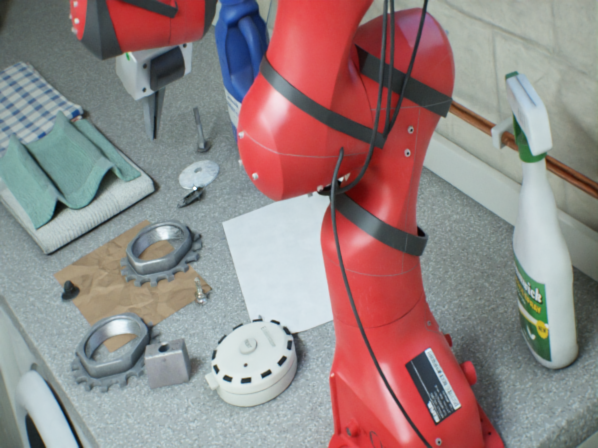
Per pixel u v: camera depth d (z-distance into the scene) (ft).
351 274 4.350
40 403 6.829
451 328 5.130
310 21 3.929
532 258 4.649
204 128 6.985
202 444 4.936
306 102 3.989
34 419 6.856
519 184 5.500
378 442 4.507
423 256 5.562
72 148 6.897
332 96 3.995
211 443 4.928
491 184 5.628
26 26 8.789
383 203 4.295
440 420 4.374
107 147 6.856
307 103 3.990
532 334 4.805
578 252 5.188
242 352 5.110
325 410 4.921
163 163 6.784
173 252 5.905
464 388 4.456
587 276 5.184
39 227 6.410
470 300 5.242
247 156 4.101
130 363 5.374
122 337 5.617
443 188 5.948
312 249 5.802
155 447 4.989
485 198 5.715
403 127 4.191
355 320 4.433
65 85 7.867
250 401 5.029
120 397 5.290
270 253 5.857
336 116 4.022
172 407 5.157
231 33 6.375
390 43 4.019
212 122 7.018
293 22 3.968
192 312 5.645
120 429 5.126
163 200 6.477
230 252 5.952
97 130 7.277
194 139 6.913
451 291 5.320
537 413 4.632
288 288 5.606
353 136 4.092
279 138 4.014
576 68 4.877
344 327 4.489
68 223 6.366
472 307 5.203
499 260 5.409
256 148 4.053
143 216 6.400
